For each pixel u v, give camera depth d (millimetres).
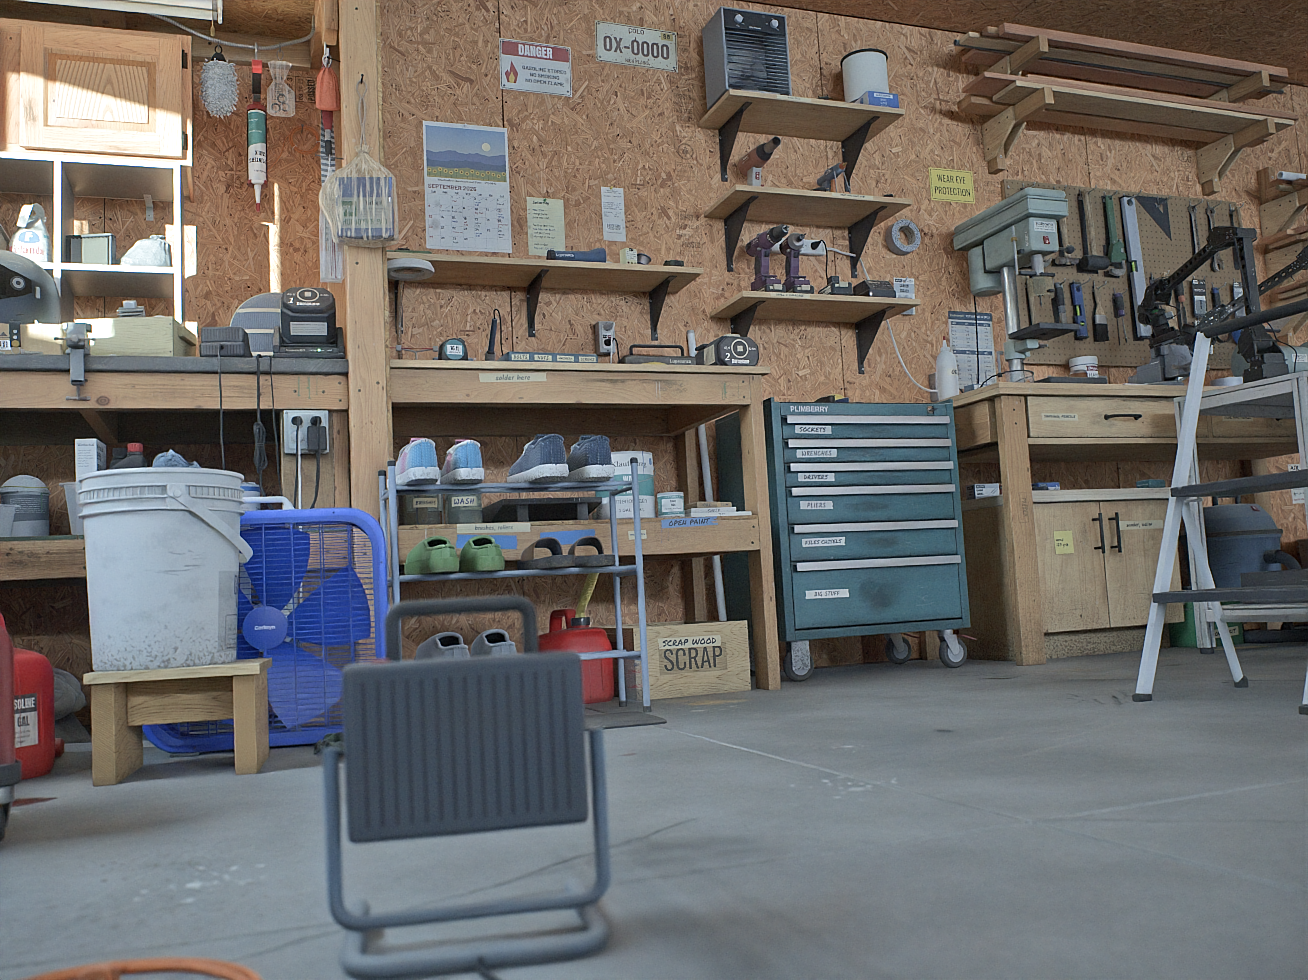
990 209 4052
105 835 1520
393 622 977
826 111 3929
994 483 4284
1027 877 1061
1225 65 4465
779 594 3435
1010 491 3592
